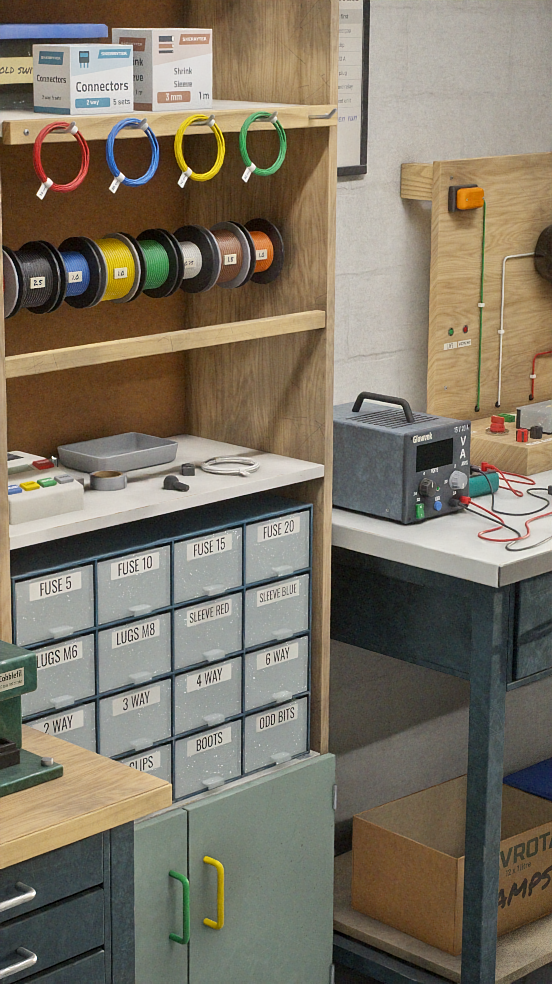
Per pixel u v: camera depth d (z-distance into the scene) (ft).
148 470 9.972
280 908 10.375
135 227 10.305
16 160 9.691
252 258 9.850
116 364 10.373
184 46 9.234
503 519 10.468
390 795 12.677
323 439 10.095
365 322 11.738
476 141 12.171
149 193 10.332
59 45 8.825
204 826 9.858
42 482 9.090
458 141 12.052
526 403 12.433
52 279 9.009
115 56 8.952
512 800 11.646
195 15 10.231
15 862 7.475
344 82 11.220
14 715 8.116
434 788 11.638
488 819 10.118
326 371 10.007
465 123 12.069
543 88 12.545
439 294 11.657
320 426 10.094
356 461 10.473
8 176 9.674
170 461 10.136
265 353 10.281
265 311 10.231
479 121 12.159
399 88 11.598
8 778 7.887
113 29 9.227
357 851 11.234
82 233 10.062
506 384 12.256
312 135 9.807
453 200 11.536
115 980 8.123
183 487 9.542
